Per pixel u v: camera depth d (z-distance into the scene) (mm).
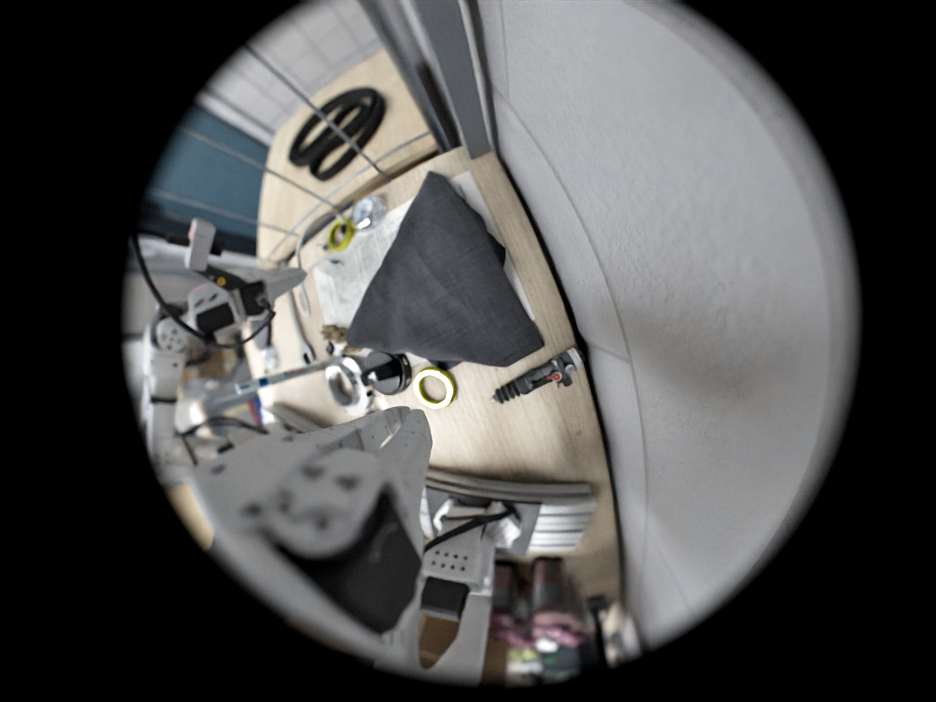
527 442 215
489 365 208
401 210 225
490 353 209
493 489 206
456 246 197
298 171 320
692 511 51
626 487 161
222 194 457
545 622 94
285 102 296
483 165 211
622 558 215
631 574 152
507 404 217
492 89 123
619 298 103
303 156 296
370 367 218
